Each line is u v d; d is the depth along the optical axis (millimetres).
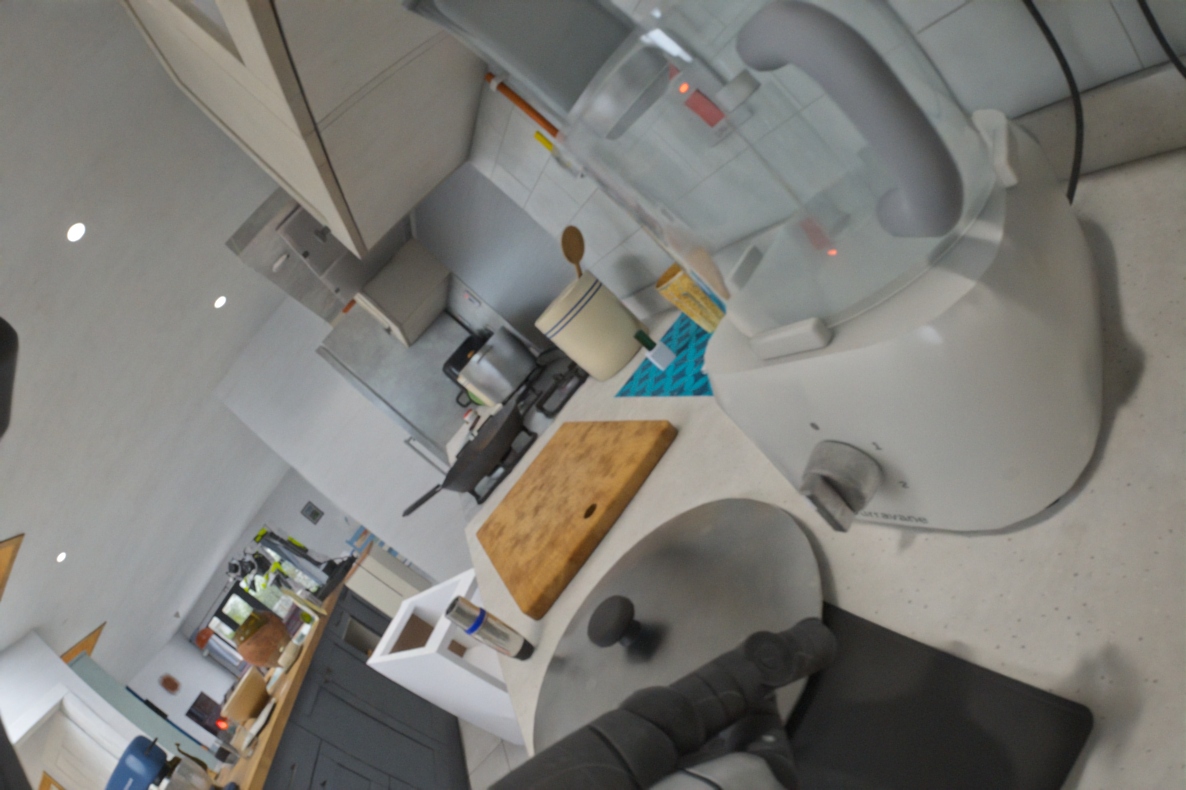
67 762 1467
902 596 192
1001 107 252
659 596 295
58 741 1464
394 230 1590
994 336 122
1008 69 224
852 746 153
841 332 172
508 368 1710
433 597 1556
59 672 1699
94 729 1637
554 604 459
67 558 1965
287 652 1636
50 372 1218
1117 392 146
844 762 149
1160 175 156
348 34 339
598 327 860
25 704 1256
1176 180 143
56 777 1491
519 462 1004
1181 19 86
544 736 284
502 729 1531
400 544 3487
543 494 667
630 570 350
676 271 674
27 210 743
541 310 1555
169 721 5333
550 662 363
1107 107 174
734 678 103
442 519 3596
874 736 149
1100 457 141
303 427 3264
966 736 118
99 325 1407
